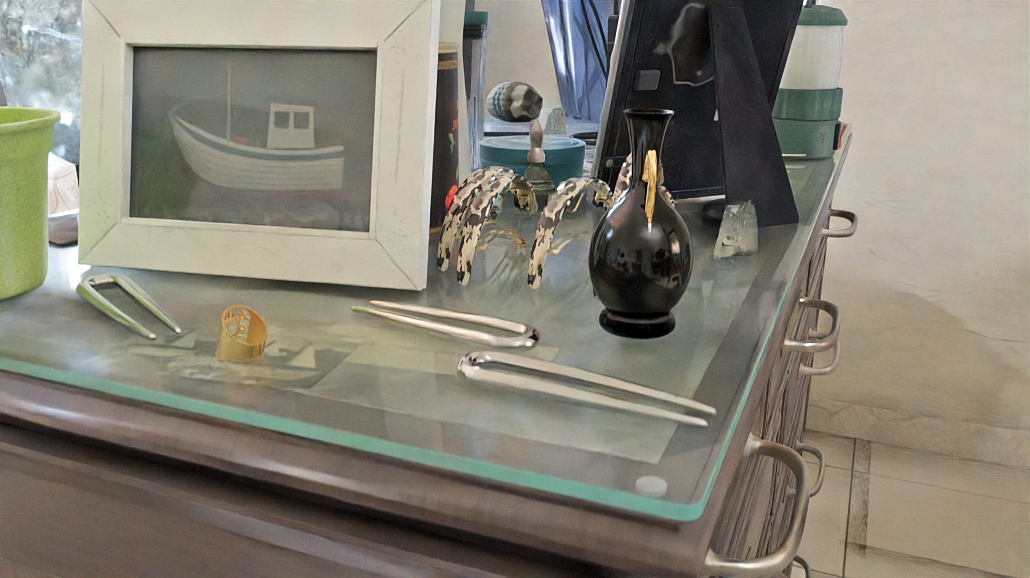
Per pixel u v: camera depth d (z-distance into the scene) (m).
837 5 1.771
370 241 0.435
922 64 1.740
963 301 1.829
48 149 0.423
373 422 0.314
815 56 0.860
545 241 0.441
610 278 0.365
